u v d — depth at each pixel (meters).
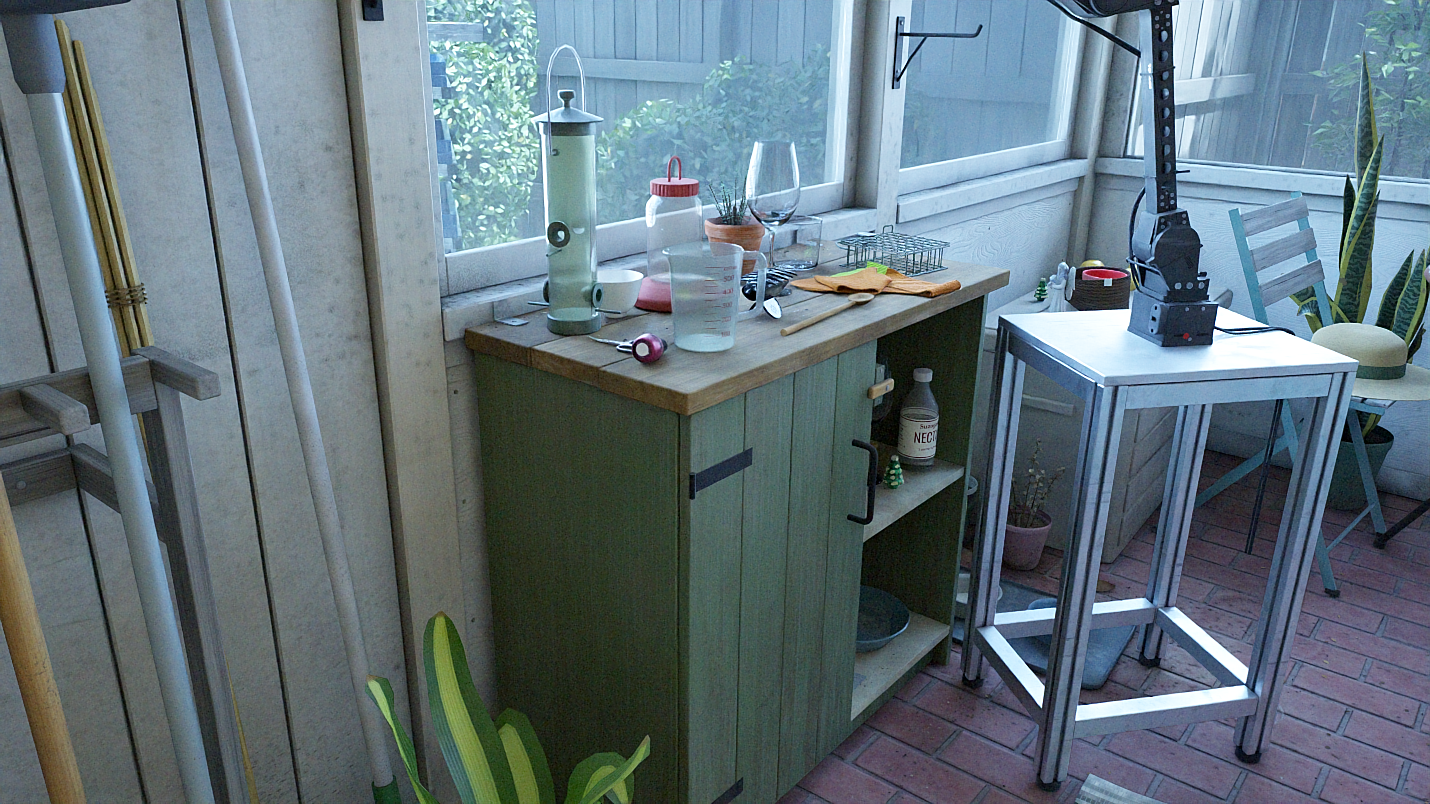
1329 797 1.731
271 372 1.244
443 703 1.145
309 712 1.399
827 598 1.571
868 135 2.164
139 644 1.194
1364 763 1.812
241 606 1.284
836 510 1.530
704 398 1.201
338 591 1.222
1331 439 1.601
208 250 1.153
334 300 1.288
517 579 1.509
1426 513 2.759
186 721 0.936
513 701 1.601
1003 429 1.815
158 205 1.102
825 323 1.458
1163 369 1.508
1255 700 1.756
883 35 2.085
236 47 1.081
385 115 1.257
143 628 1.194
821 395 1.422
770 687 1.497
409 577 1.449
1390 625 2.235
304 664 1.375
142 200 1.088
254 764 1.350
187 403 1.174
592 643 1.434
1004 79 2.735
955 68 2.516
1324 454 1.614
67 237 0.800
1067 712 1.680
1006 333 1.758
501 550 1.516
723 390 1.226
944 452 1.945
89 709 1.167
